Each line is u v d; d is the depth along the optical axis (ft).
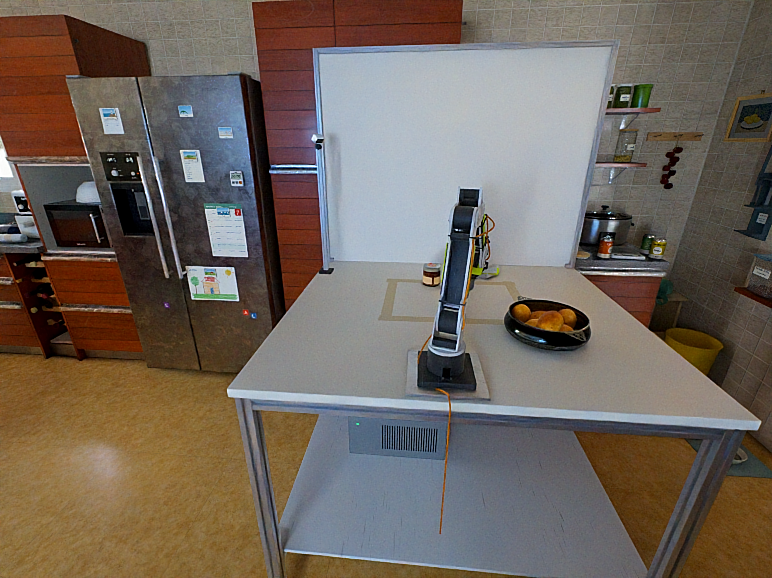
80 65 6.337
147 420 6.826
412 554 3.861
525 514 4.270
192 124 6.007
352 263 6.005
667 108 7.376
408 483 4.664
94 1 7.626
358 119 5.302
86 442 6.329
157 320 7.500
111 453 6.102
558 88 4.918
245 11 7.438
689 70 7.106
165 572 4.407
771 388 6.098
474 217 2.829
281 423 6.739
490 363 3.279
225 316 7.311
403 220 5.780
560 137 5.133
